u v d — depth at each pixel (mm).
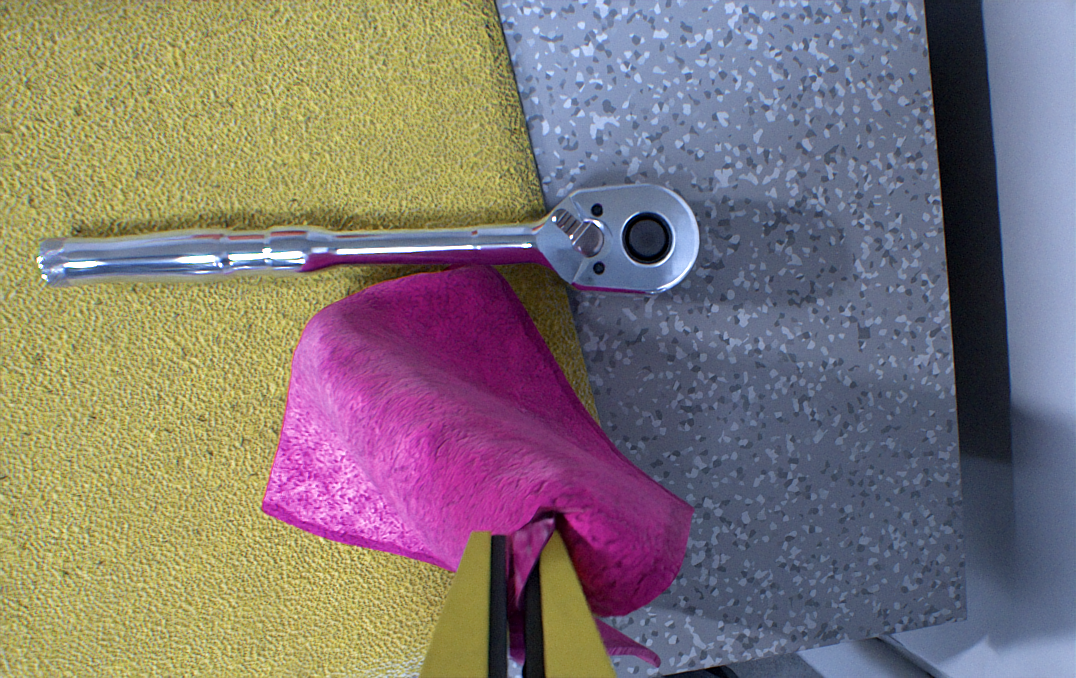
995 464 363
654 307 303
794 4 296
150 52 263
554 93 287
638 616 318
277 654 295
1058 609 333
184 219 272
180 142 268
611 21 287
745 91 298
